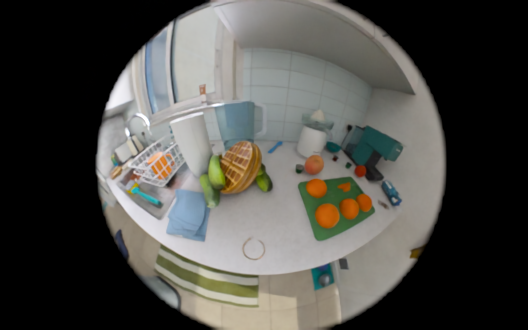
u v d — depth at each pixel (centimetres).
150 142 47.1
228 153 30.1
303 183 30.4
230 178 22.3
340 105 42.5
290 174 35.2
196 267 40.0
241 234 17.6
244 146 26.2
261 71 32.7
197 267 40.5
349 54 14.1
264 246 15.9
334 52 17.3
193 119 18.7
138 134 37.0
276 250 15.3
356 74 26.3
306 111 46.9
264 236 17.8
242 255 13.7
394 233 15.5
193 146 22.0
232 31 10.6
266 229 19.2
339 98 39.7
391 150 19.9
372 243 26.7
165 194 20.9
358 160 40.9
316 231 17.8
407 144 16.4
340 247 14.1
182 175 29.7
